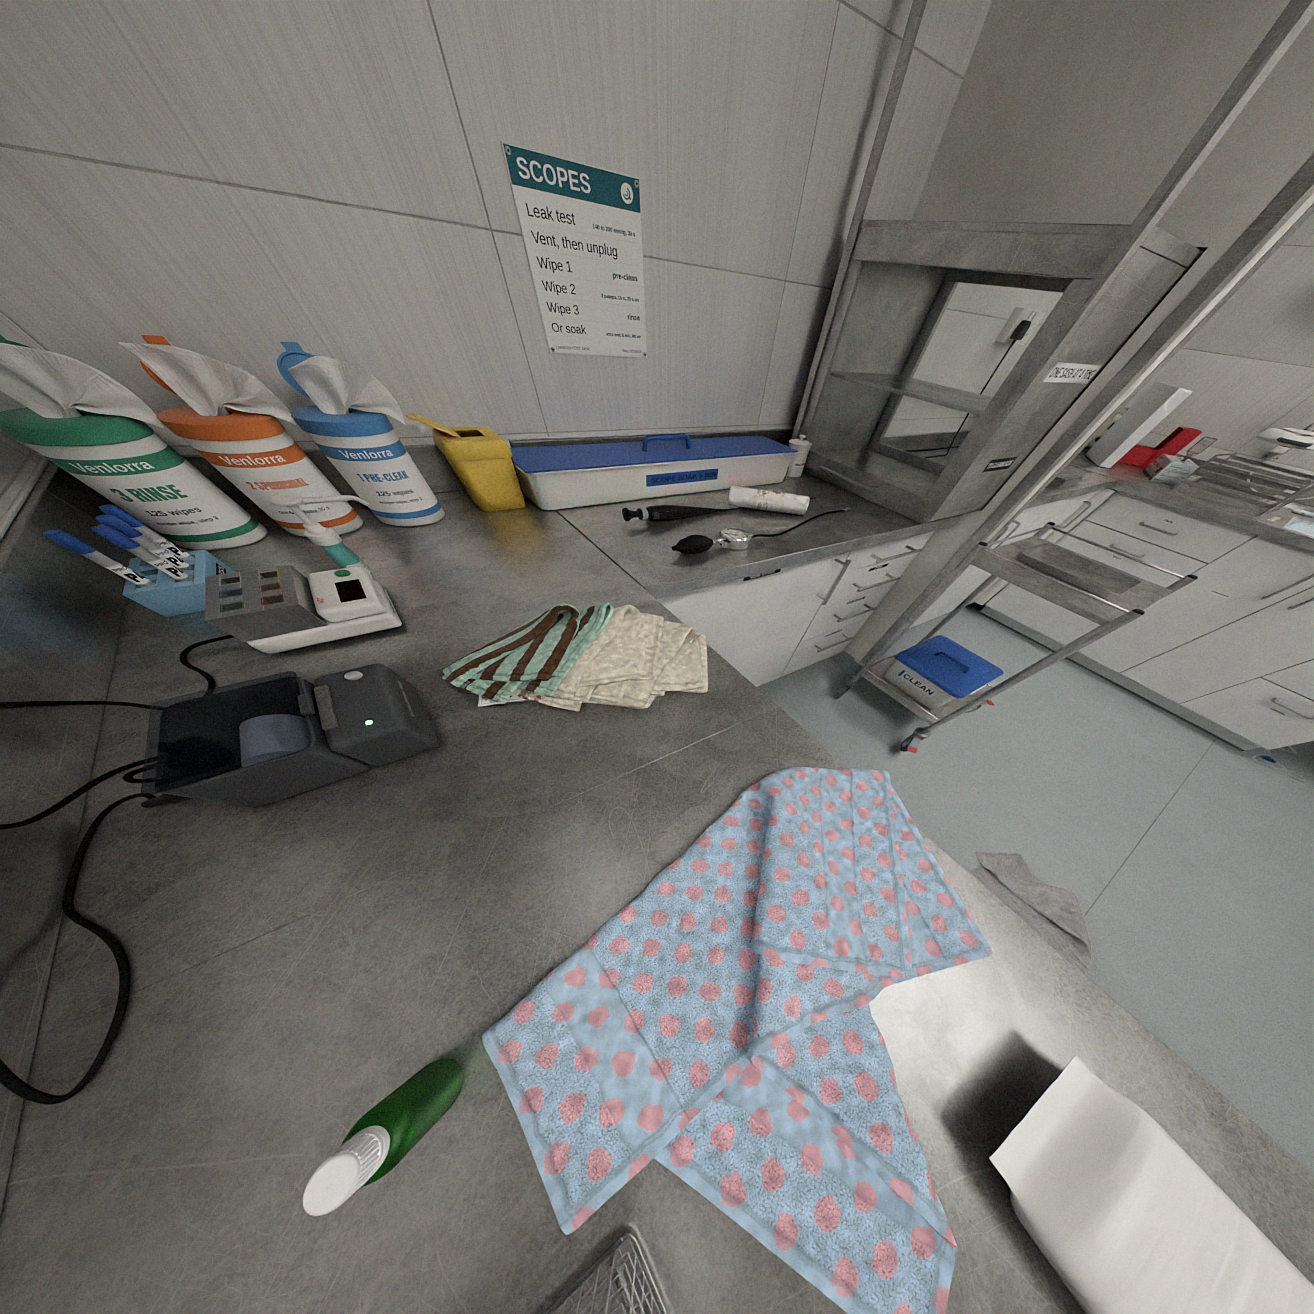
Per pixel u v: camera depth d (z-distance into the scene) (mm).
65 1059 222
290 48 387
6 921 242
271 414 501
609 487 785
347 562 529
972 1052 266
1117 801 1403
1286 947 1110
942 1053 264
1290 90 476
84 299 441
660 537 740
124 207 410
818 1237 205
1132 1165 206
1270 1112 860
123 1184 196
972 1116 244
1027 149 644
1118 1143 215
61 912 265
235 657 434
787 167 639
